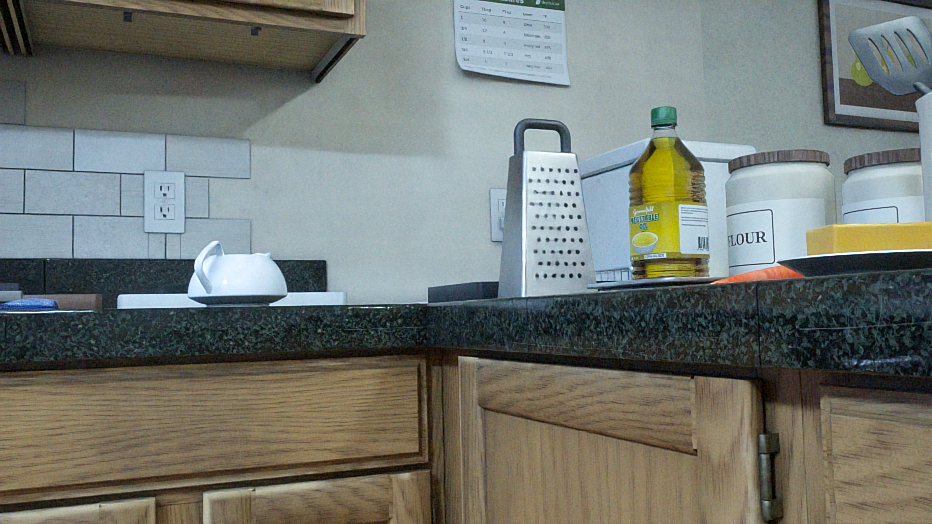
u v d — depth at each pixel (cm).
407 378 104.3
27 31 135.7
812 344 47.6
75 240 147.4
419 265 173.4
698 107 205.8
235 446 95.5
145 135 153.4
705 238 115.6
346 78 170.0
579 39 193.3
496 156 182.5
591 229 164.9
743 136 210.9
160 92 155.4
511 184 107.8
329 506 99.3
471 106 180.9
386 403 103.0
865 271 59.0
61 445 88.4
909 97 235.4
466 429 96.0
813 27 223.4
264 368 98.2
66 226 147.0
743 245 118.0
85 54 150.7
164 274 152.3
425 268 173.9
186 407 93.7
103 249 149.1
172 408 93.1
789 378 53.8
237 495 95.2
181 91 156.9
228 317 94.8
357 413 101.4
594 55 194.7
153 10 126.7
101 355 89.3
